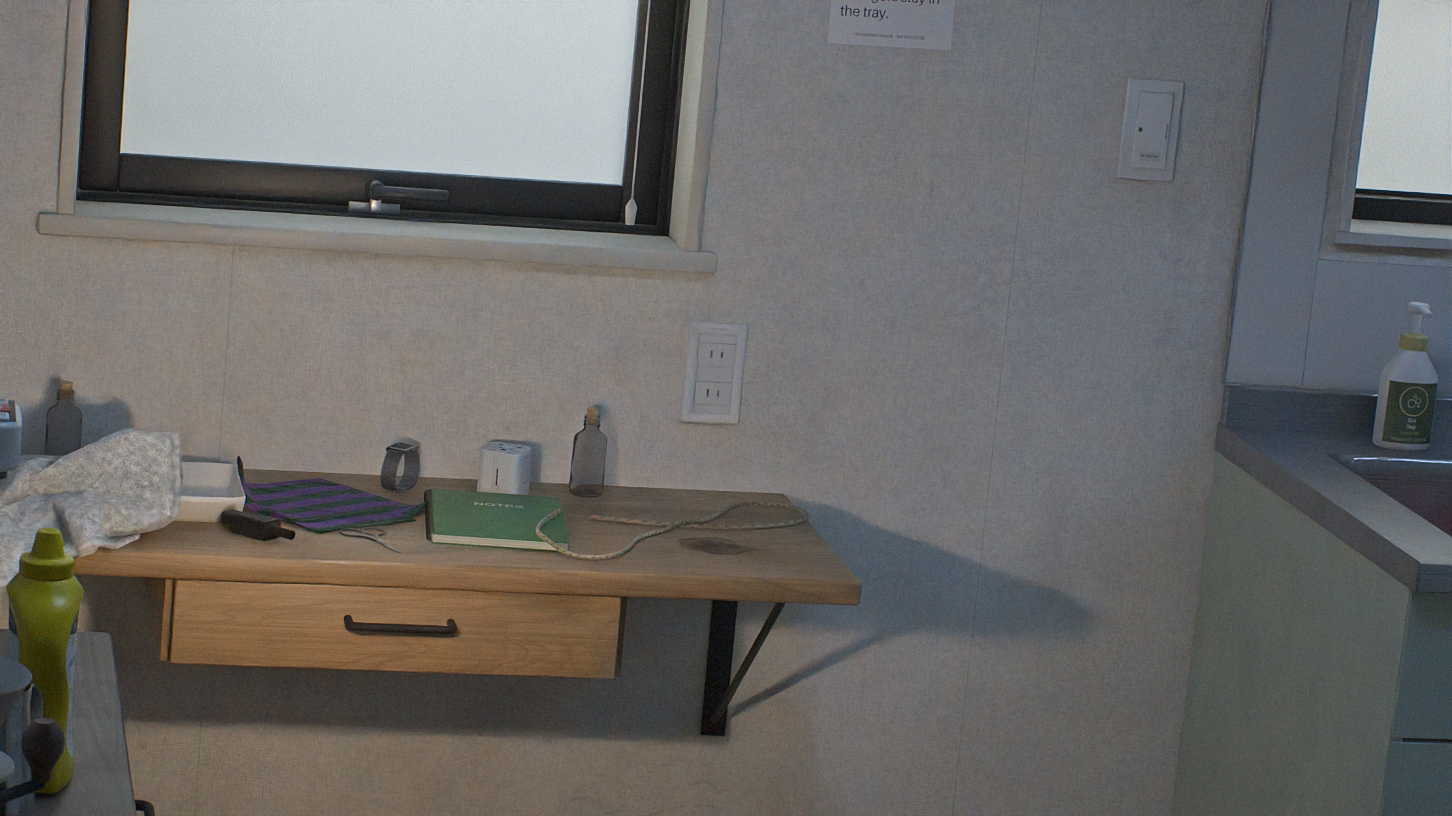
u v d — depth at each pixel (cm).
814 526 444.7
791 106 433.3
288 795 438.9
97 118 430.6
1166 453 451.6
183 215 425.3
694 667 445.5
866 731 451.6
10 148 416.6
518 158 442.6
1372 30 444.8
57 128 417.2
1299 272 449.5
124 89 431.8
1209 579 452.5
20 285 420.1
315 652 395.4
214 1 431.7
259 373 427.6
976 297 442.7
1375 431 447.9
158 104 432.9
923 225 439.5
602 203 444.4
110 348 423.6
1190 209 445.6
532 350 433.4
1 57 414.3
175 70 432.5
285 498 415.1
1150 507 452.7
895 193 438.0
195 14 431.6
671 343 436.5
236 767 436.9
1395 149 462.9
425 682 439.3
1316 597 417.9
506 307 431.7
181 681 433.4
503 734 442.6
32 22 414.2
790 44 431.7
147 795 435.5
